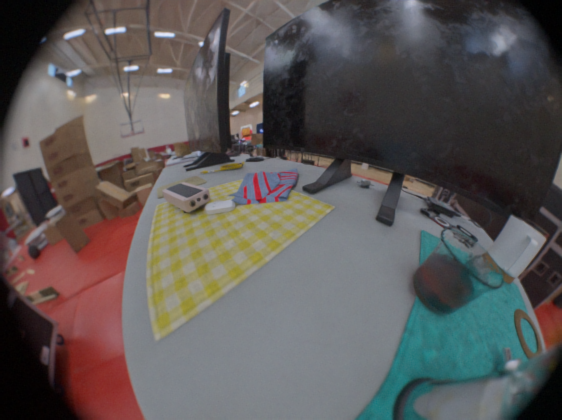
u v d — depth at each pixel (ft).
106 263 1.512
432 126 0.518
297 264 0.457
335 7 0.365
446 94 0.353
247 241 0.540
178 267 0.362
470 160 0.402
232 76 35.052
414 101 0.527
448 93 0.340
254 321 0.267
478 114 0.251
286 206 0.845
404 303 0.292
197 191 0.694
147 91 21.560
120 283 1.369
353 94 0.787
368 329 0.245
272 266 0.441
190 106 1.757
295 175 1.386
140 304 0.193
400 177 0.939
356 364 0.168
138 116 23.799
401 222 0.738
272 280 0.391
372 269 0.432
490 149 0.268
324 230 0.647
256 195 0.934
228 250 0.481
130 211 3.725
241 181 1.277
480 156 0.339
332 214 0.792
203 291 0.311
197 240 0.503
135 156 7.612
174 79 27.070
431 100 0.444
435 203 0.927
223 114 1.064
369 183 1.286
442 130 0.480
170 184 1.172
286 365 0.176
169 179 1.397
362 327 0.253
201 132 1.602
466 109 0.300
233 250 0.485
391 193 0.881
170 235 0.498
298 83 1.045
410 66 0.412
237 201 0.824
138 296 0.210
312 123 1.160
